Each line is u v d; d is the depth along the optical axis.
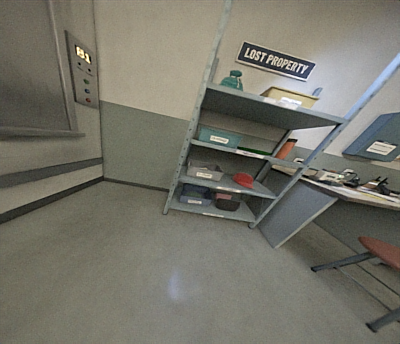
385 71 0.503
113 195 1.031
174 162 1.129
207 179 0.866
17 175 0.589
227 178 1.023
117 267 0.527
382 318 0.495
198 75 0.806
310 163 0.695
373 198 0.641
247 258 0.714
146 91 0.857
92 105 0.835
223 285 0.549
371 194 0.739
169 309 0.436
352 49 0.727
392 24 0.674
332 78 0.797
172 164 1.140
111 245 0.615
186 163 1.131
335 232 1.151
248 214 1.025
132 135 1.013
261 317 0.470
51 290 0.419
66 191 0.879
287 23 0.682
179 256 0.636
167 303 0.450
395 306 0.626
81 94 0.742
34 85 0.532
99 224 0.720
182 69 0.792
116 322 0.382
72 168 0.856
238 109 0.730
